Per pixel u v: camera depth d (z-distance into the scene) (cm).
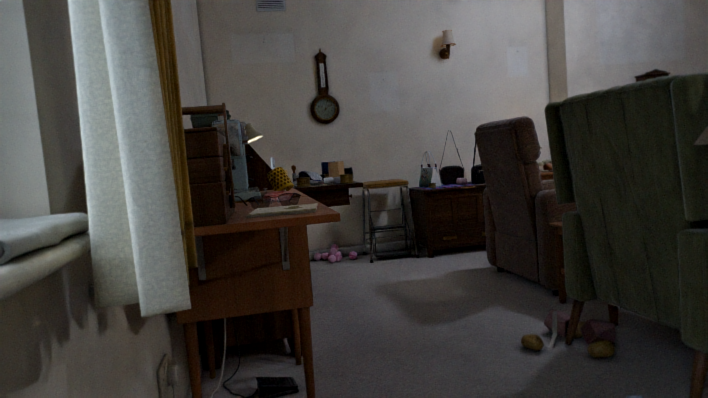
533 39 506.7
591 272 228.0
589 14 483.2
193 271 169.9
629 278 203.8
